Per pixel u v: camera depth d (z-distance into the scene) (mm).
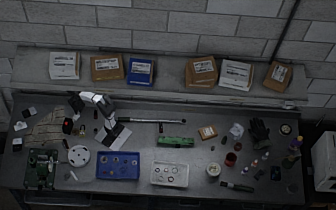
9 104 3853
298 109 3739
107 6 2776
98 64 3013
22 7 2807
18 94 3618
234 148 3611
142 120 3675
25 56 3103
